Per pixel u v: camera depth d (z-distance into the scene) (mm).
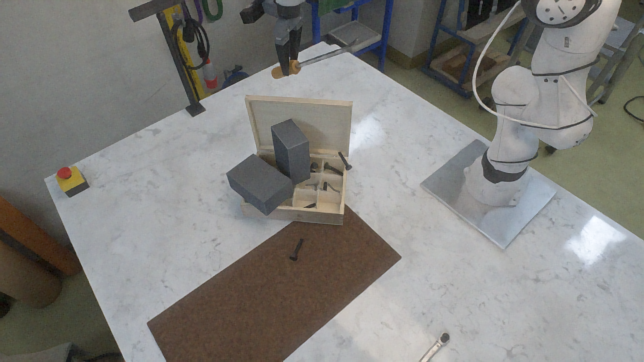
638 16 3477
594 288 916
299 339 853
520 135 904
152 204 1107
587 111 751
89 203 1114
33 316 1766
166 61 1605
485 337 850
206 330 870
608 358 813
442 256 983
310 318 883
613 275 936
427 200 1098
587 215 1053
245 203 1023
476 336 852
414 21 2662
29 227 1566
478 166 1055
